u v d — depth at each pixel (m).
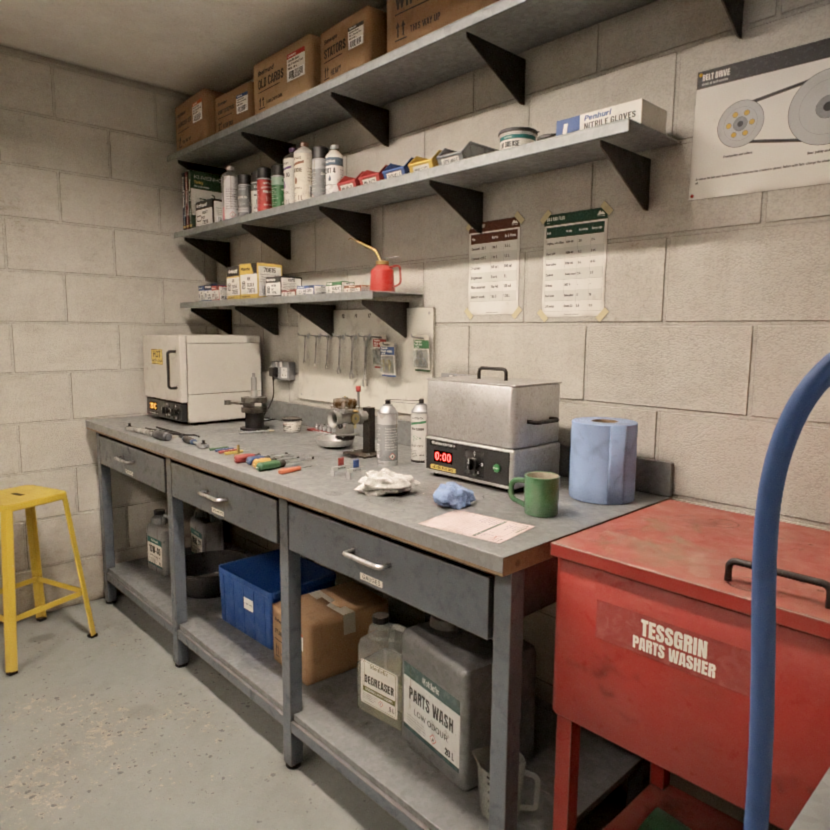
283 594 1.911
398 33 1.937
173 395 2.883
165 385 2.939
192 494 2.316
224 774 1.944
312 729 1.875
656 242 1.682
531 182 1.950
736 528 1.391
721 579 1.100
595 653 1.242
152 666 2.564
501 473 1.714
